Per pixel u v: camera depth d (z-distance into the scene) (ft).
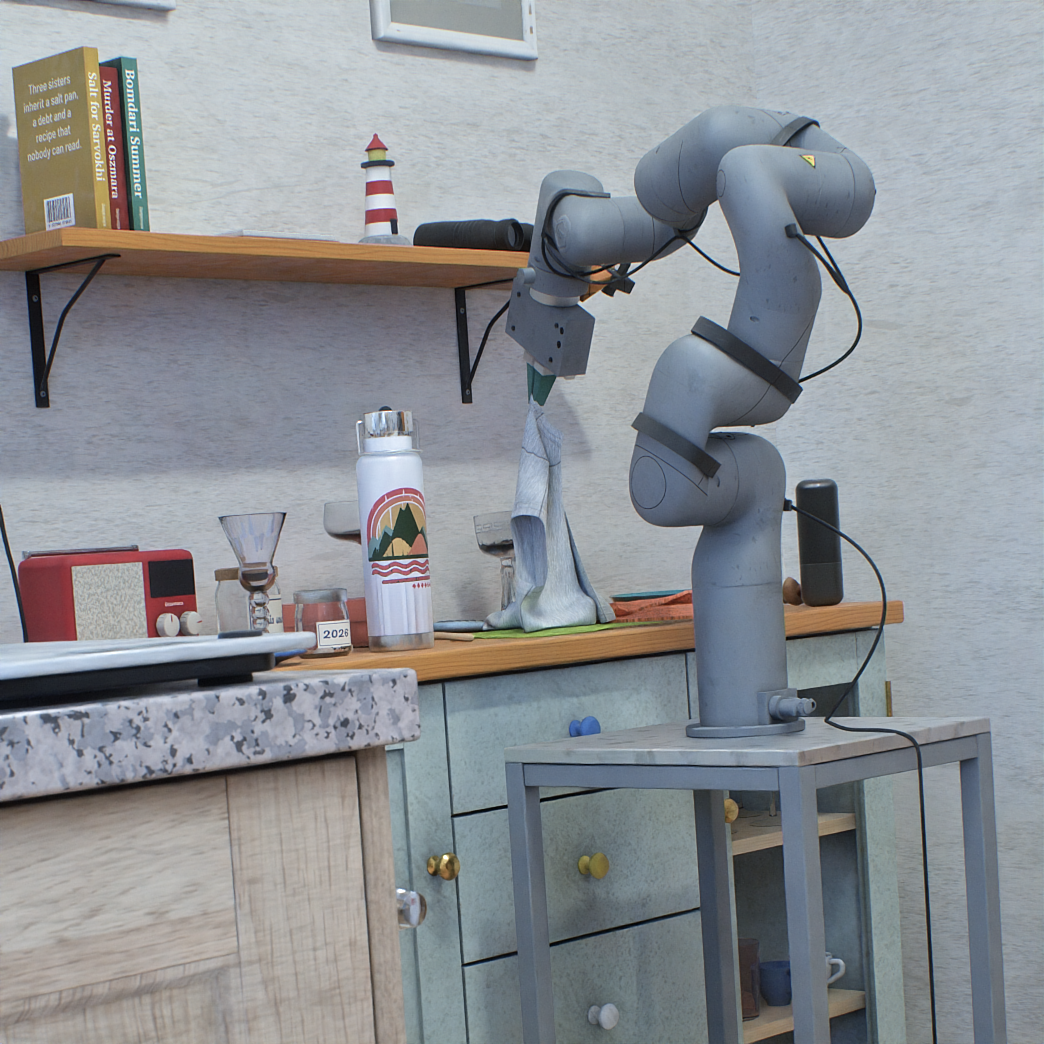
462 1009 9.026
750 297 8.313
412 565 9.043
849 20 12.095
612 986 9.622
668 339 12.025
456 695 8.997
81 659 2.989
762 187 8.177
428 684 8.896
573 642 9.352
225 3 10.015
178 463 9.851
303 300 10.324
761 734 8.537
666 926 9.855
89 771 2.977
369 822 3.401
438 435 10.897
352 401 10.526
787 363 8.374
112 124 8.948
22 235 9.310
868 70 12.051
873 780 10.865
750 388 8.304
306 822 3.309
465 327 10.997
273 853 3.267
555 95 11.434
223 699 3.127
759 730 8.535
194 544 9.912
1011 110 11.544
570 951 9.446
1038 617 11.718
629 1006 9.695
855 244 12.203
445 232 10.489
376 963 3.411
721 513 8.516
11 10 9.270
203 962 3.186
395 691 3.343
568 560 10.057
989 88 11.611
